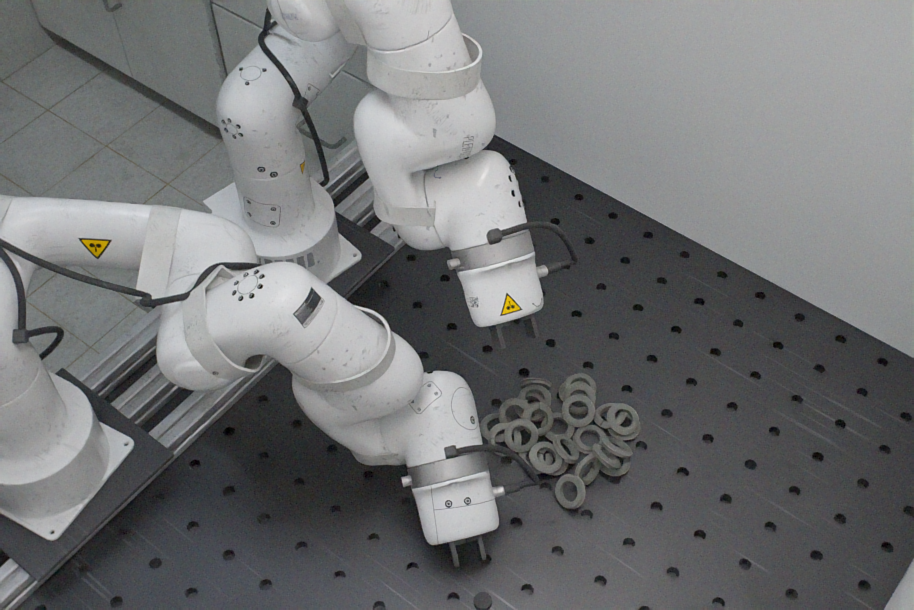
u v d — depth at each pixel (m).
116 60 2.735
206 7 2.338
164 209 1.068
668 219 1.429
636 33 1.263
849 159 1.186
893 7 1.042
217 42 2.415
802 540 1.175
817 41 1.118
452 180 1.070
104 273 2.480
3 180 2.656
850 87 1.128
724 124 1.266
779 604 1.133
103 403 1.244
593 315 1.355
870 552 1.166
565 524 1.189
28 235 1.045
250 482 1.224
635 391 1.289
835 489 1.210
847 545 1.171
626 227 1.439
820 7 1.091
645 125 1.347
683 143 1.326
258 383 1.302
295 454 1.244
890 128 1.129
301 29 0.994
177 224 1.061
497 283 1.083
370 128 1.019
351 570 1.160
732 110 1.245
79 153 2.707
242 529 1.190
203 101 2.597
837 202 1.234
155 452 1.206
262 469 1.233
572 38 1.331
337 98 2.245
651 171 1.392
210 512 1.202
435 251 1.419
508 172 1.081
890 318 1.294
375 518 1.196
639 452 1.240
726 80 1.224
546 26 1.346
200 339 0.979
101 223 1.056
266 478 1.226
